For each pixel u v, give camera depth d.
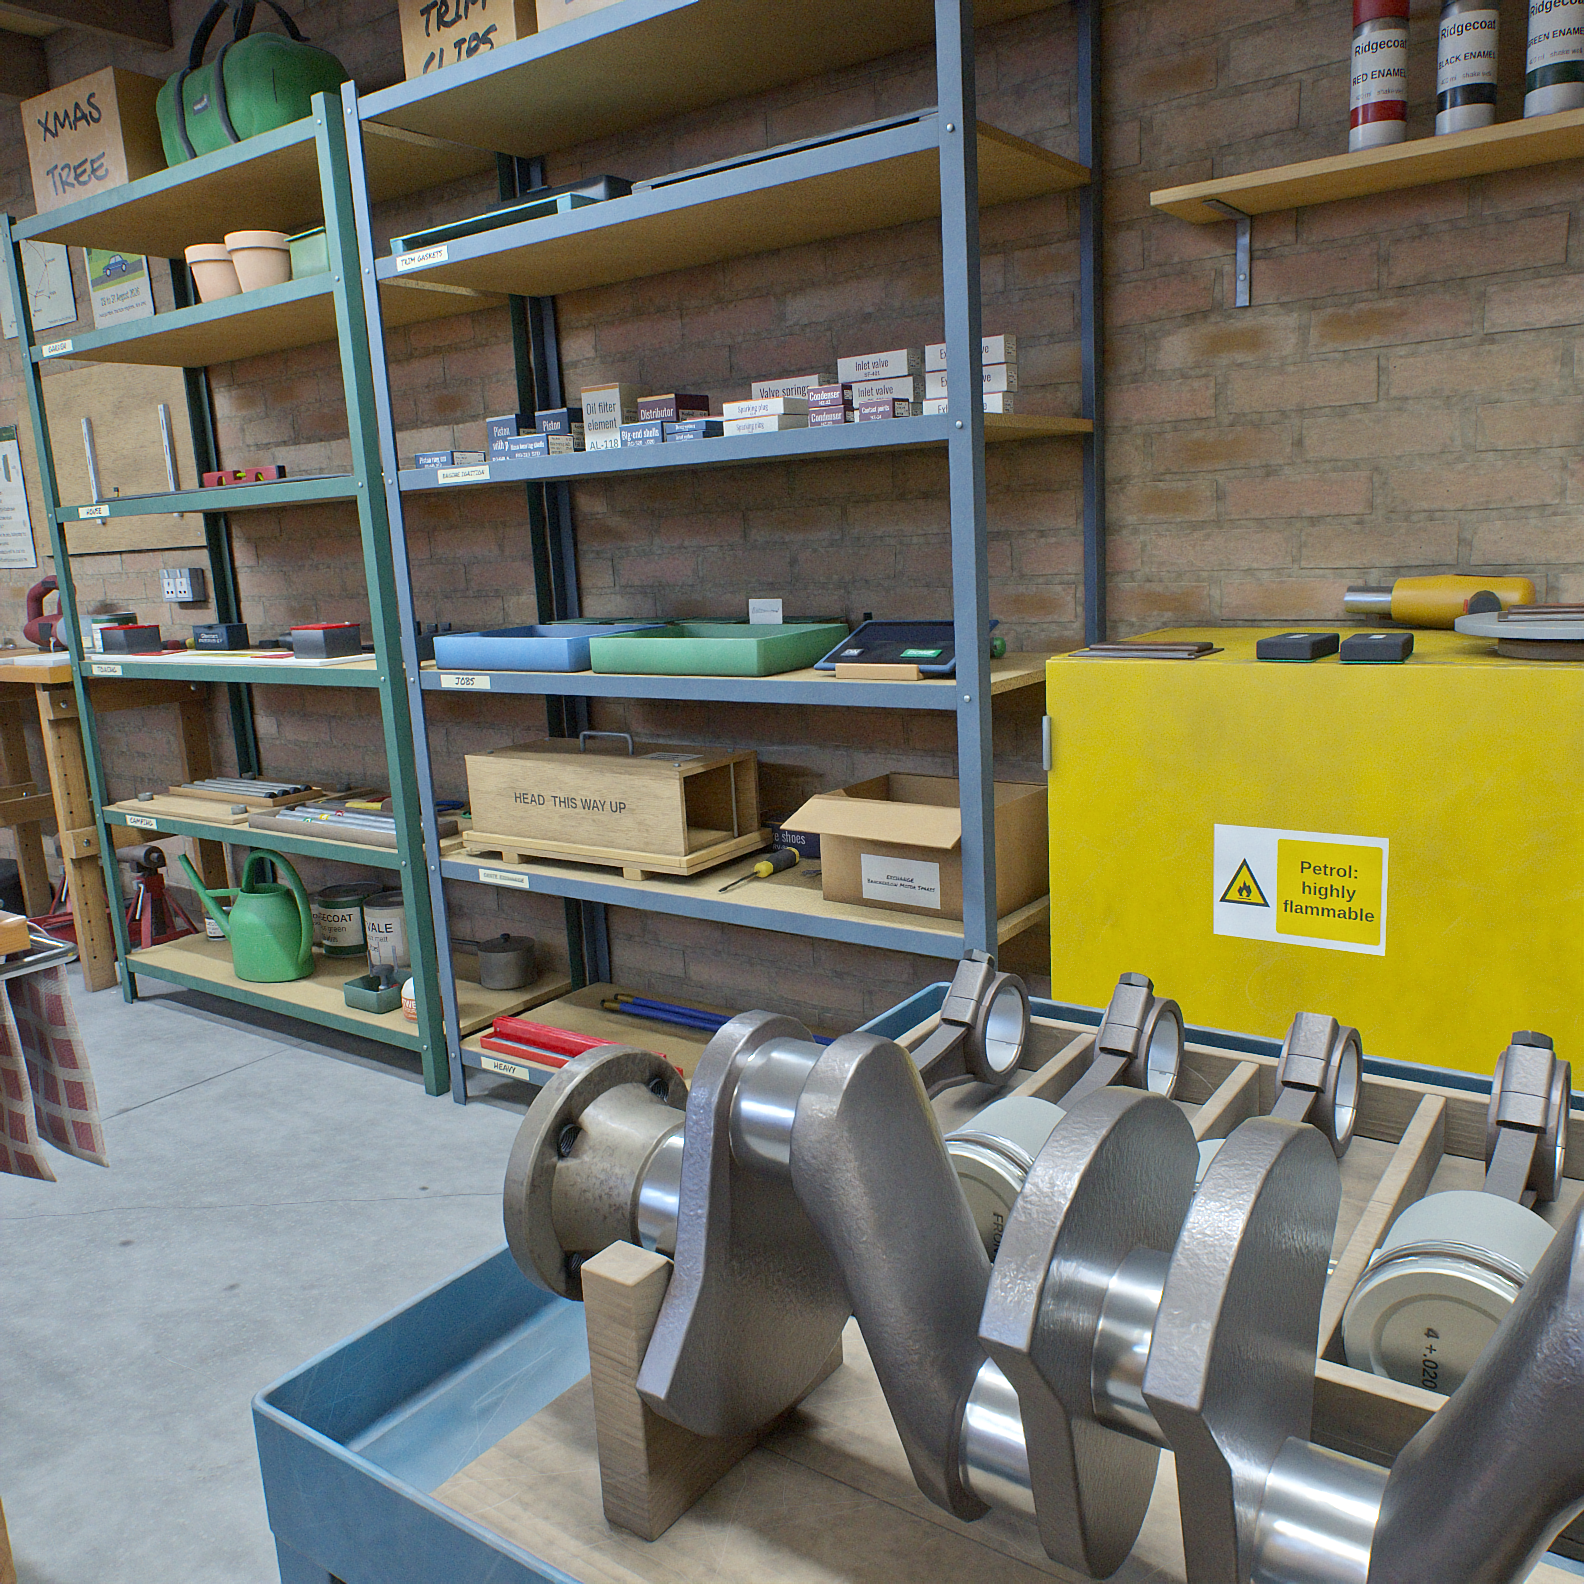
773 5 1.942
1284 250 1.900
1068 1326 0.309
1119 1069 0.610
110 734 4.066
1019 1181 0.493
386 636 2.530
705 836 2.428
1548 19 1.563
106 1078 2.902
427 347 2.948
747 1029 0.387
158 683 3.544
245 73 2.585
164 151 2.812
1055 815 1.774
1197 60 1.918
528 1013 2.809
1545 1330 0.262
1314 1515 0.306
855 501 2.388
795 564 2.489
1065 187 2.026
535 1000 2.915
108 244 3.170
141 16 3.190
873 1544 0.383
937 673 1.961
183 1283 2.062
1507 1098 0.533
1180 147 1.954
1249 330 1.947
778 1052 0.384
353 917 3.248
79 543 3.921
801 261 2.358
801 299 2.372
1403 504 1.872
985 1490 0.351
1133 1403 0.317
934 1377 0.351
